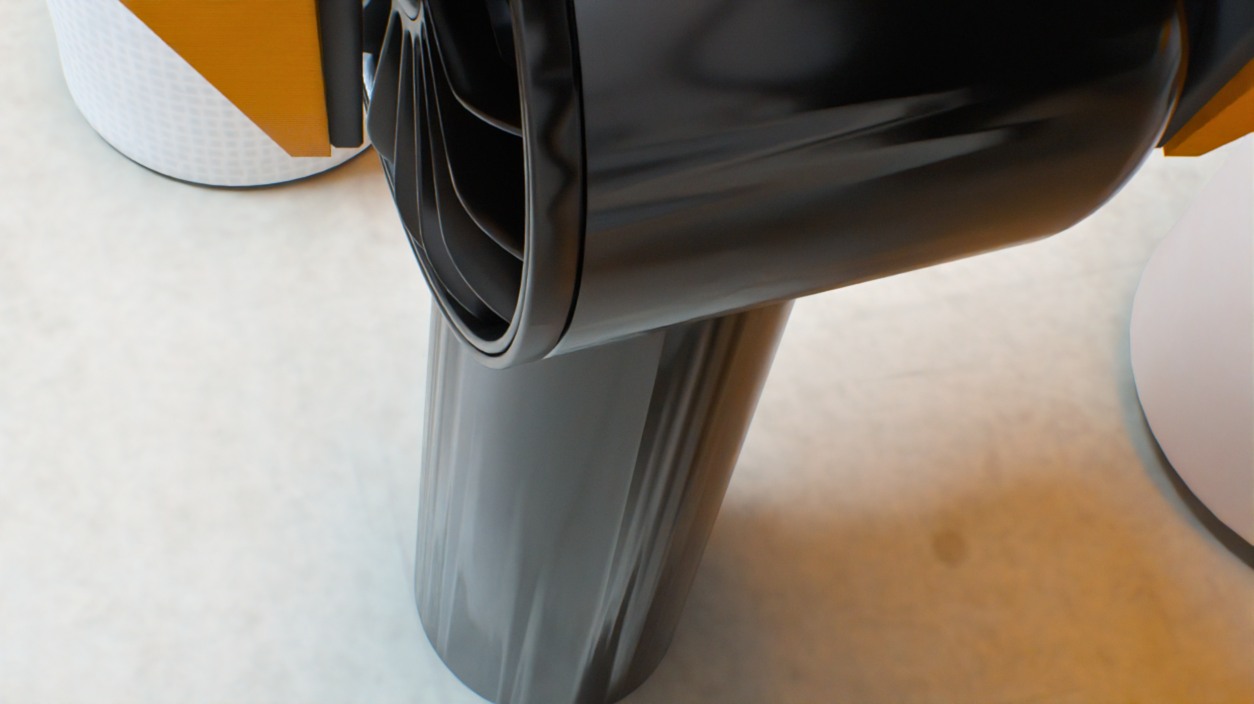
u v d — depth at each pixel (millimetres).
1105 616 227
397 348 233
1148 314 234
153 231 237
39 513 217
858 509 230
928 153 110
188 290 233
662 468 163
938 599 225
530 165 101
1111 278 251
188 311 232
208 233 238
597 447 158
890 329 243
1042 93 110
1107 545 231
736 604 222
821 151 107
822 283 121
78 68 232
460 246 118
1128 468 237
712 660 218
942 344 243
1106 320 247
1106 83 111
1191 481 229
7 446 220
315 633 214
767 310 148
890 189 111
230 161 235
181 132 230
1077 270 251
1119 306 249
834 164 108
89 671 209
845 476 232
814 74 104
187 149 233
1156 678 223
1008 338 244
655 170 104
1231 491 224
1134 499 235
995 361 242
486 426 164
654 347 145
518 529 175
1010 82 109
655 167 104
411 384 231
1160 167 261
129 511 218
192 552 217
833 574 225
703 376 151
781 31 102
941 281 247
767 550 226
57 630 210
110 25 217
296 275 236
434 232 125
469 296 127
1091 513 233
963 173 113
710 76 102
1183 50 113
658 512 171
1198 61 118
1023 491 234
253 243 238
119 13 214
